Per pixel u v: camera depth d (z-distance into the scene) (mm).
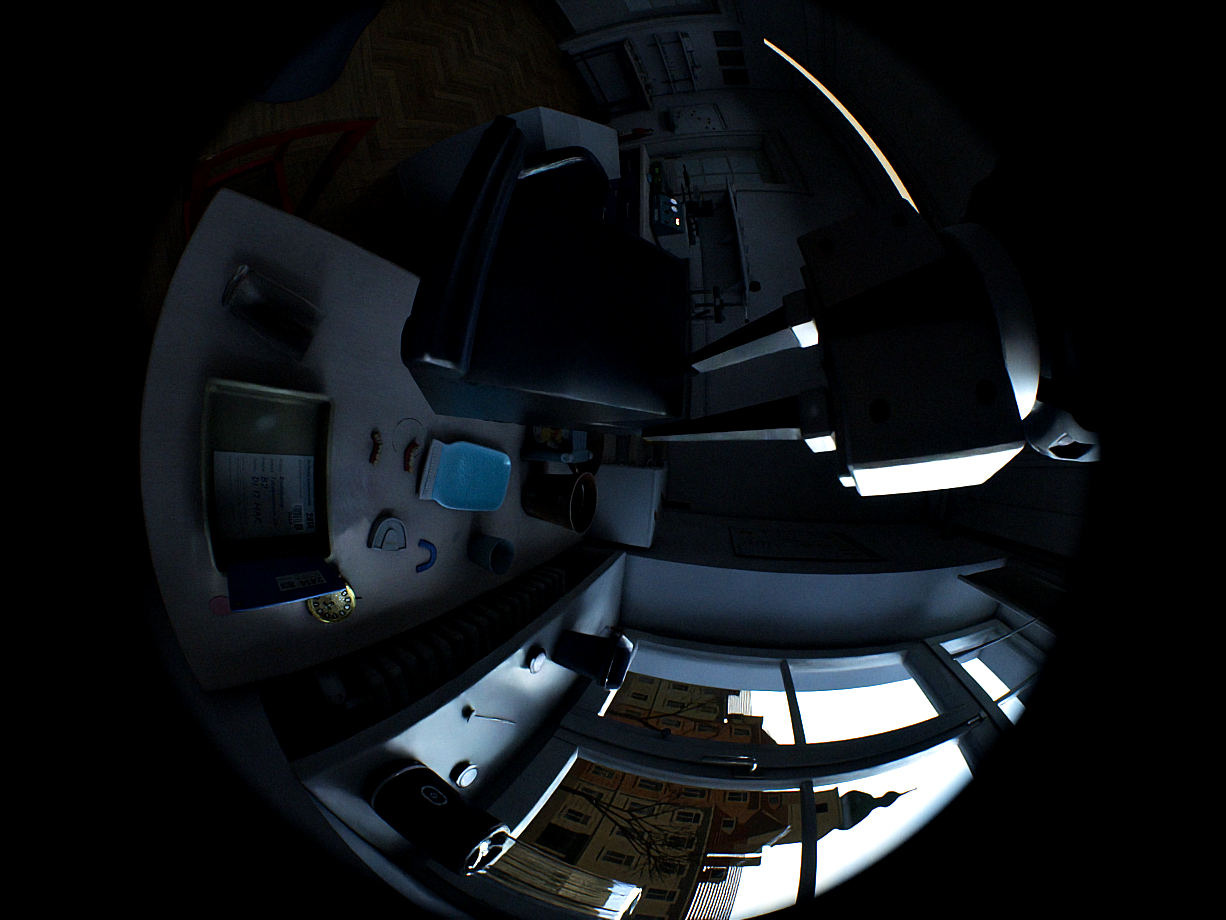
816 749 300
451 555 513
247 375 172
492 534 630
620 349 116
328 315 268
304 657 200
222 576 107
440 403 155
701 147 2099
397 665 367
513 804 245
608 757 402
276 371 211
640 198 1466
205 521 101
